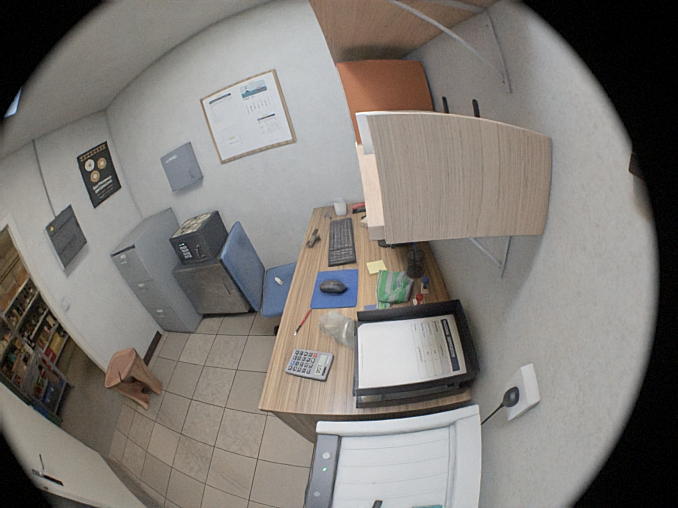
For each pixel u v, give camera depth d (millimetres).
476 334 576
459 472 269
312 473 376
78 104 611
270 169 1628
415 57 479
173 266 1937
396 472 348
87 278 1318
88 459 577
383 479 343
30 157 431
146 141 1456
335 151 1487
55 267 942
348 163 1532
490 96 236
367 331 717
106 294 1537
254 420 1367
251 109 1307
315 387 730
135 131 1370
